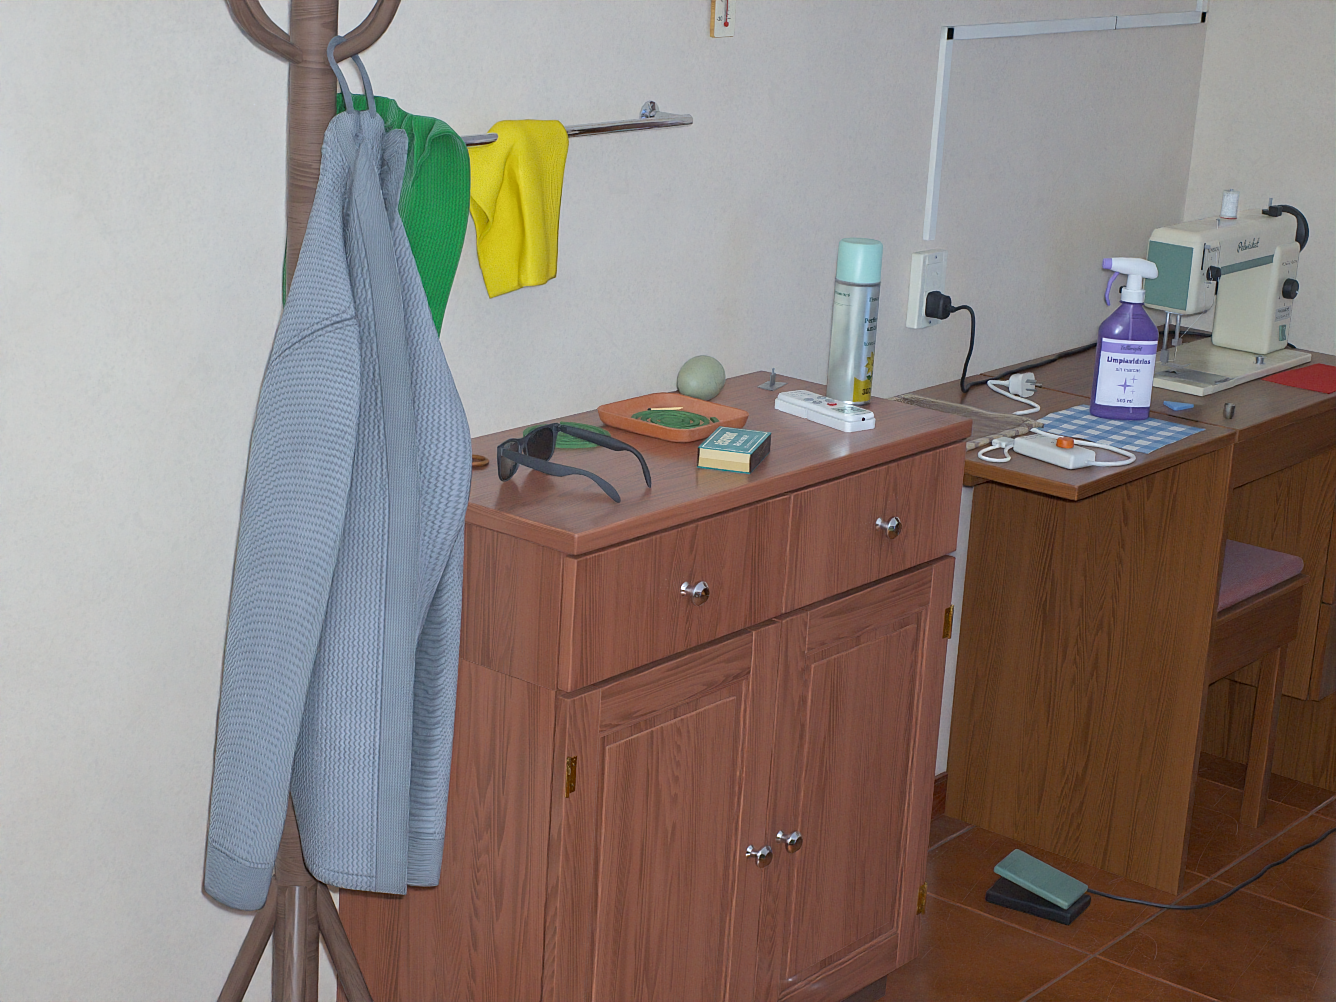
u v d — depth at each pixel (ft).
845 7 11.069
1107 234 13.506
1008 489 12.765
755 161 10.784
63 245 7.918
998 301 12.726
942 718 13.225
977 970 11.618
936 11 11.667
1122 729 12.593
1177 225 12.675
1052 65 12.635
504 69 9.380
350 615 7.565
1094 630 12.592
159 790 8.776
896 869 10.883
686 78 10.273
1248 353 13.370
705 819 9.563
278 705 7.529
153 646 8.603
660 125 9.875
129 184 8.076
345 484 7.386
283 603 7.494
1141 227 13.806
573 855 8.907
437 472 7.644
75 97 7.830
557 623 8.647
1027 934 12.027
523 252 9.219
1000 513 12.823
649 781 9.206
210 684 8.861
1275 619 12.976
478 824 9.084
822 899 10.406
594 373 10.216
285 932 8.279
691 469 9.413
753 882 9.920
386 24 7.371
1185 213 14.188
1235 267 12.811
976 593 13.007
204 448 8.589
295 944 8.257
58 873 8.486
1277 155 13.772
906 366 12.151
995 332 12.772
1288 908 12.502
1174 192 14.032
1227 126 13.929
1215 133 13.983
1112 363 11.782
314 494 7.411
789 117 10.914
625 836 9.160
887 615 10.300
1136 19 13.157
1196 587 12.179
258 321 8.660
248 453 8.760
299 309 7.432
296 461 7.448
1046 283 13.086
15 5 7.577
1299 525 13.234
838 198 11.358
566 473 8.863
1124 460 11.133
